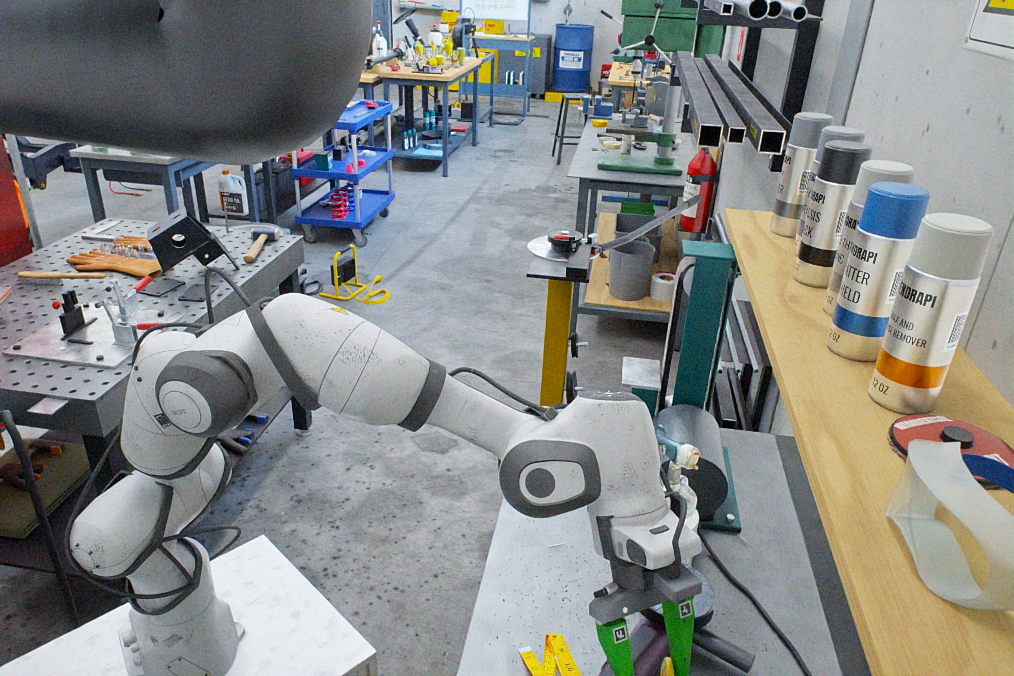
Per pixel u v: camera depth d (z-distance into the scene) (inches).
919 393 30.10
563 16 434.12
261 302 33.39
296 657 48.97
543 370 113.10
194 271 96.01
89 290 89.51
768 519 54.29
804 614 46.36
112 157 148.59
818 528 53.61
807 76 73.94
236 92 16.87
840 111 60.55
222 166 273.10
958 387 32.92
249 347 32.75
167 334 36.61
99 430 69.52
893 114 49.30
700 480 50.50
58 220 213.09
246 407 32.87
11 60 18.31
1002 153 34.63
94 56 17.49
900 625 20.68
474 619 45.02
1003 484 25.50
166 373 32.09
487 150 312.37
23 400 69.43
